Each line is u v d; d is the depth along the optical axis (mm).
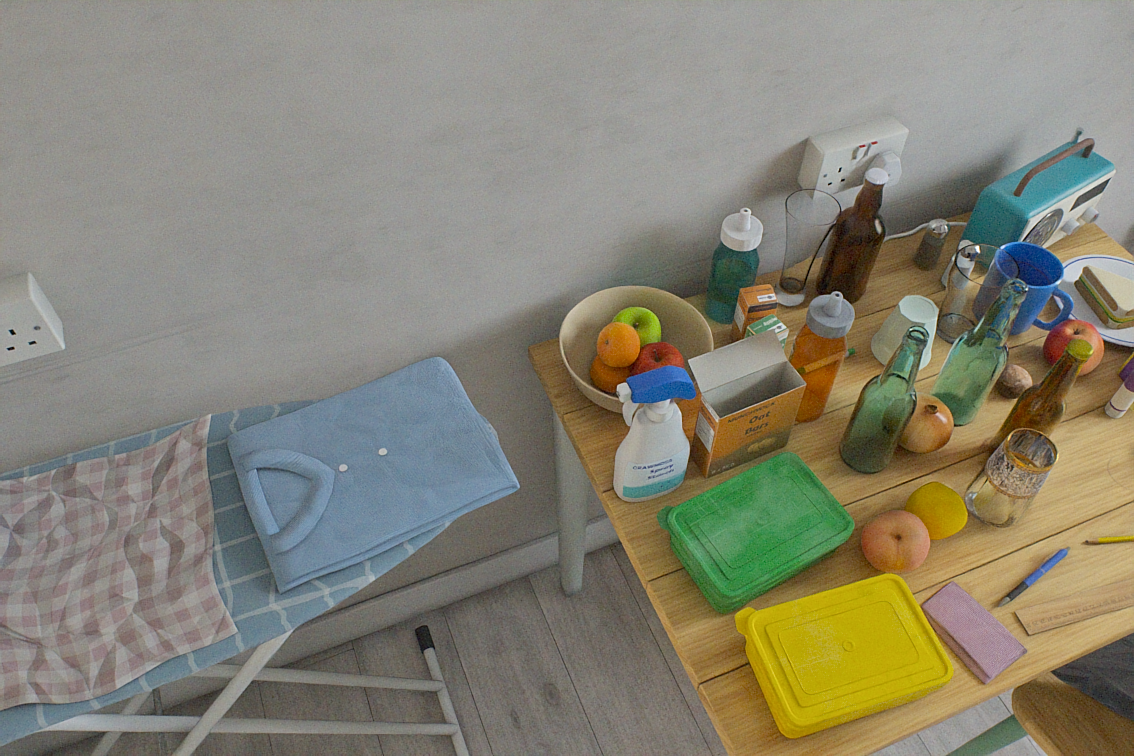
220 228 1050
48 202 947
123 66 876
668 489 1215
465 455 1114
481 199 1170
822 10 1160
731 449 1210
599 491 1238
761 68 1192
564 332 1302
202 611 1000
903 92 1332
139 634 984
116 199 974
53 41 835
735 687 1065
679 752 1745
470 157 1115
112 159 940
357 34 944
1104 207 1806
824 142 1314
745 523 1121
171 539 1055
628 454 1149
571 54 1063
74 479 1105
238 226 1058
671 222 1343
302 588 1020
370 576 1035
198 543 1052
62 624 990
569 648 1872
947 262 1510
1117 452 1276
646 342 1301
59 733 1697
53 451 1201
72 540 1054
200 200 1014
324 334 1236
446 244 1203
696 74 1157
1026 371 1327
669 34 1096
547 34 1031
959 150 1486
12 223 948
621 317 1311
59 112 884
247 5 879
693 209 1341
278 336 1207
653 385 1051
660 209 1313
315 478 1087
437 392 1174
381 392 1175
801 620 1043
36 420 1152
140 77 890
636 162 1228
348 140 1031
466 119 1072
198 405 1242
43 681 949
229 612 1001
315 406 1161
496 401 1497
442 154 1095
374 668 1842
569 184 1210
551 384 1343
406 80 1004
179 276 1077
